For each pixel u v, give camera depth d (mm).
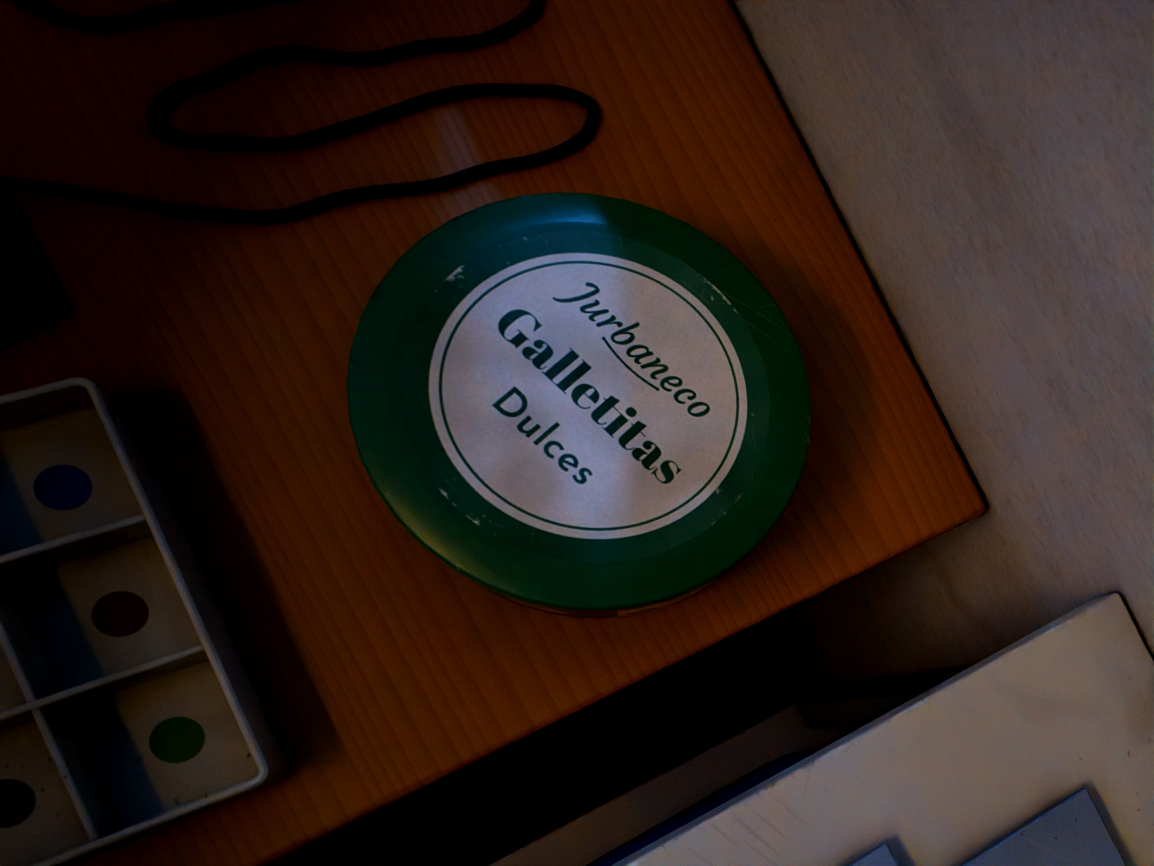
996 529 535
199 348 410
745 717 1204
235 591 404
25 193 396
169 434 403
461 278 385
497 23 466
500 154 459
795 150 508
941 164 417
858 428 502
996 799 413
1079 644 434
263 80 430
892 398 510
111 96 410
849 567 491
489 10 466
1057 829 409
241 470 410
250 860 394
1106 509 430
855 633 892
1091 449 418
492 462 381
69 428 388
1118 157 324
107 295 401
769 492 416
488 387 383
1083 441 421
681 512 402
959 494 516
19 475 381
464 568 375
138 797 382
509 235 393
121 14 415
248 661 402
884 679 878
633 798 963
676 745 1173
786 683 1225
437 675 425
